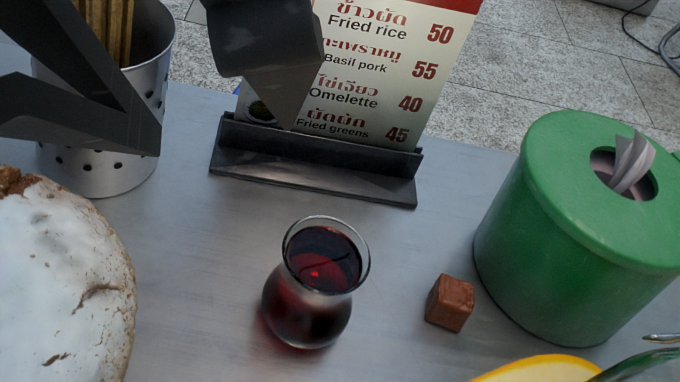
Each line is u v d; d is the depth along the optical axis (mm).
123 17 424
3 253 312
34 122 145
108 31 406
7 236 320
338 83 467
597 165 440
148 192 459
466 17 429
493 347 414
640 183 433
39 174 388
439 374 391
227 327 388
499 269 434
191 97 551
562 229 377
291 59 113
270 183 489
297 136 494
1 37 875
